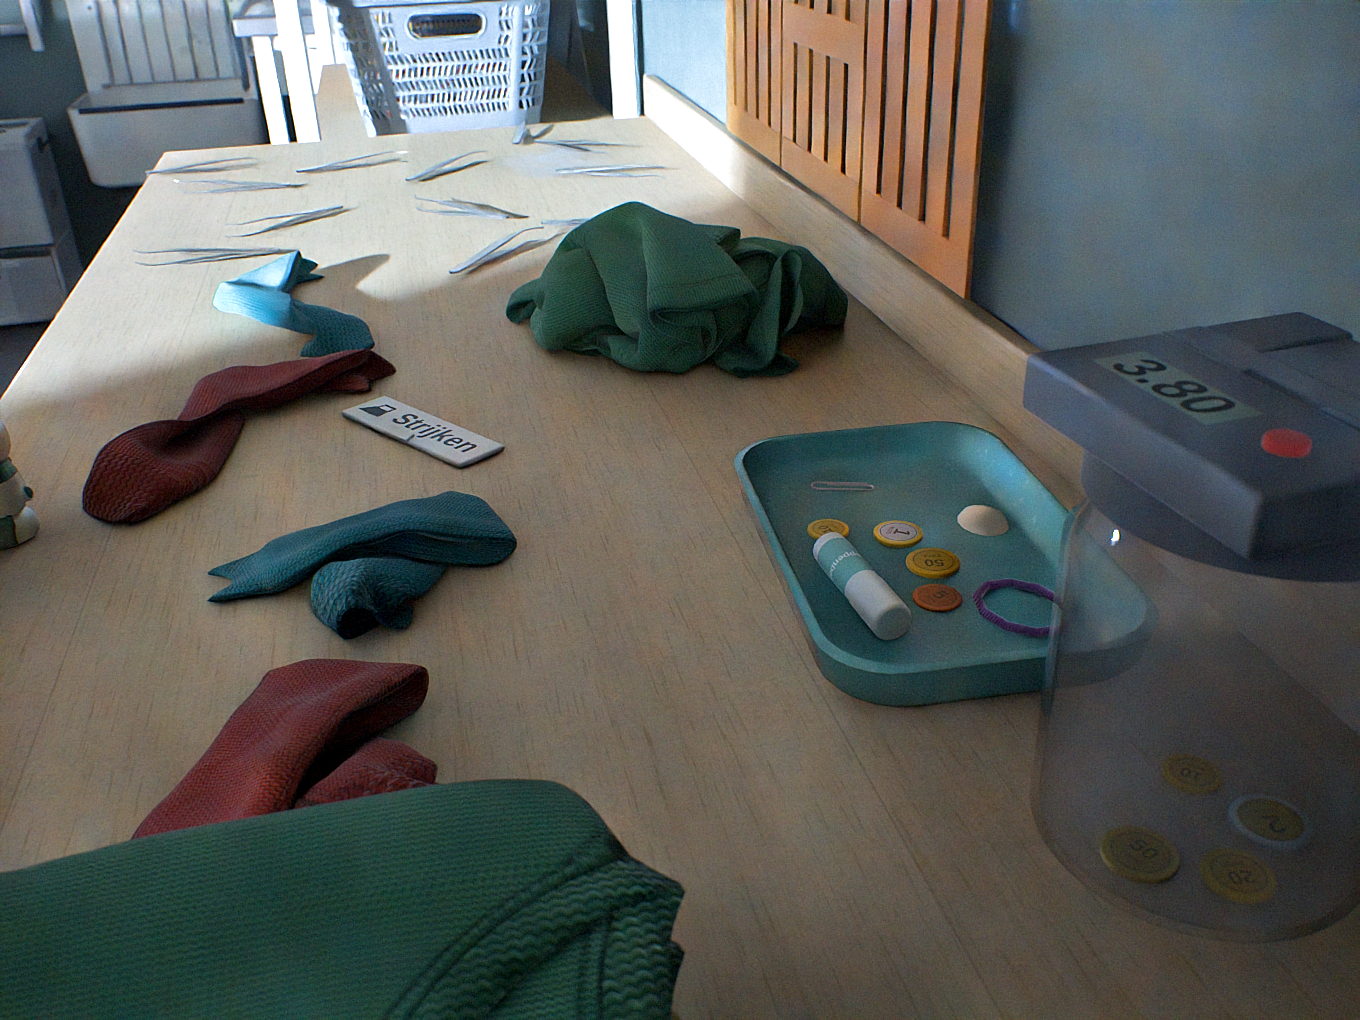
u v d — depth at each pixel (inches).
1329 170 17.76
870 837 16.37
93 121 130.29
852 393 29.71
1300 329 14.89
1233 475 11.56
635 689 19.43
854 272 35.61
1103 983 14.17
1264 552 11.49
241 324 35.56
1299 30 17.97
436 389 30.73
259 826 12.17
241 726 17.76
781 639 20.54
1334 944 14.57
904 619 19.89
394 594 21.15
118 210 148.20
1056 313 25.91
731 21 43.69
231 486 26.26
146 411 30.05
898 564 22.11
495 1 62.54
